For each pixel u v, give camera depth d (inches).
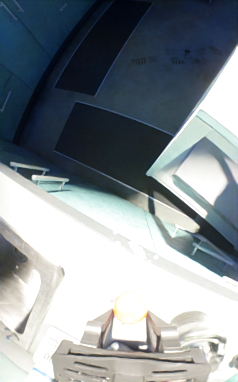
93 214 14.52
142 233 15.86
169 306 6.64
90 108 42.30
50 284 8.62
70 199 15.71
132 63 37.10
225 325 5.65
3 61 26.22
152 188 39.56
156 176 33.72
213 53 28.84
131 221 18.80
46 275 8.62
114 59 38.34
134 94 38.29
